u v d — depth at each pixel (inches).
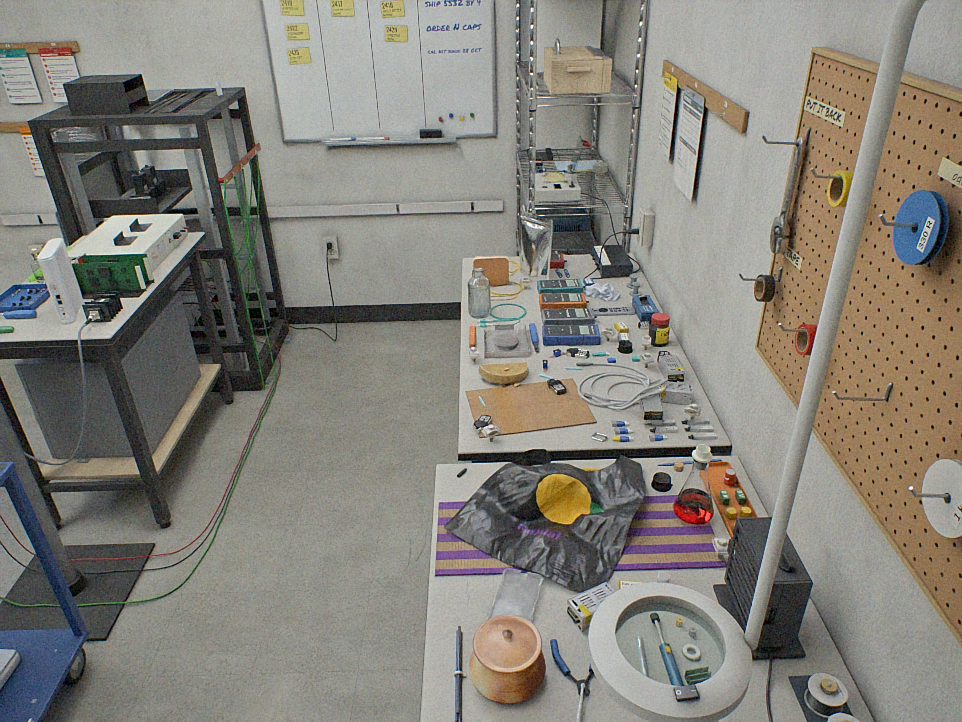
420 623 87.01
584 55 99.92
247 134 131.44
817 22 48.17
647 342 81.49
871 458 41.55
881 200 39.73
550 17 113.09
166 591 92.35
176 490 109.43
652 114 93.72
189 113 109.58
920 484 36.94
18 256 147.48
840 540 47.13
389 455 115.50
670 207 86.30
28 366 94.88
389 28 126.45
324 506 105.47
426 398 129.54
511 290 97.44
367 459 114.76
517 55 127.76
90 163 120.25
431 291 152.82
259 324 150.48
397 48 128.23
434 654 48.23
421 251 148.22
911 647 39.53
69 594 76.90
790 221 51.39
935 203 33.28
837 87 44.18
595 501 59.16
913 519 37.63
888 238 39.16
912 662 39.48
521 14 126.15
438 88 131.75
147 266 96.66
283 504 106.08
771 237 52.46
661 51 88.30
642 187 100.62
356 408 127.35
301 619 87.98
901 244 35.72
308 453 116.50
